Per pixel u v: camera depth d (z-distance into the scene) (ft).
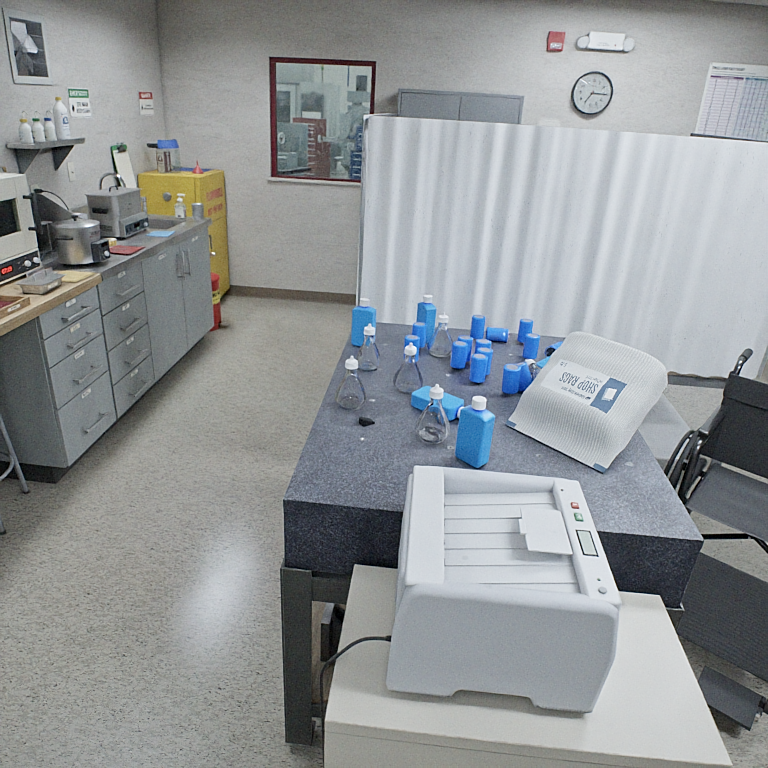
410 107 14.075
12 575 7.305
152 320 11.292
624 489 4.635
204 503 8.843
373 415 5.545
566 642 3.038
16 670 6.093
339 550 4.469
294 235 17.162
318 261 17.413
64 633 6.564
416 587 3.017
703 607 6.176
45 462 8.903
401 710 3.289
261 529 8.377
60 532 8.081
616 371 5.039
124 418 11.015
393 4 14.483
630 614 4.007
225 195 16.877
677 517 4.334
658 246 7.604
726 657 5.982
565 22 14.265
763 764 5.534
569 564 3.287
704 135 10.249
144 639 6.562
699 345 8.117
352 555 4.477
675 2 13.839
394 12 14.554
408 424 5.421
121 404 10.368
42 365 8.191
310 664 4.987
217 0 14.820
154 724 5.660
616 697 3.416
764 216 7.315
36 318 7.908
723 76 14.365
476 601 2.982
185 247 12.528
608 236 7.622
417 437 5.217
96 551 7.787
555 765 3.188
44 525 8.191
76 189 12.420
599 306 8.026
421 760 3.280
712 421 6.739
